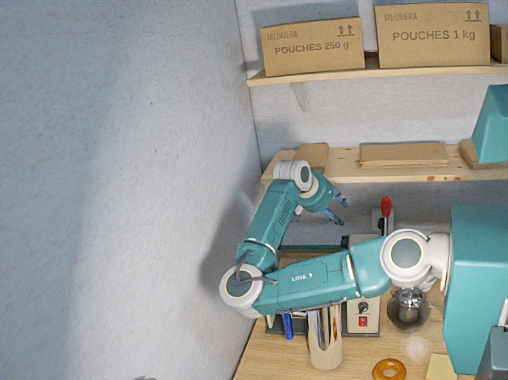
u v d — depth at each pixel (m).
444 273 0.634
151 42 0.820
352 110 1.376
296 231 1.656
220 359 1.134
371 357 1.135
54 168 0.557
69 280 0.576
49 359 0.514
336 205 1.554
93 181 0.646
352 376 1.082
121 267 0.711
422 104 1.294
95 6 0.636
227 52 1.251
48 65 0.539
